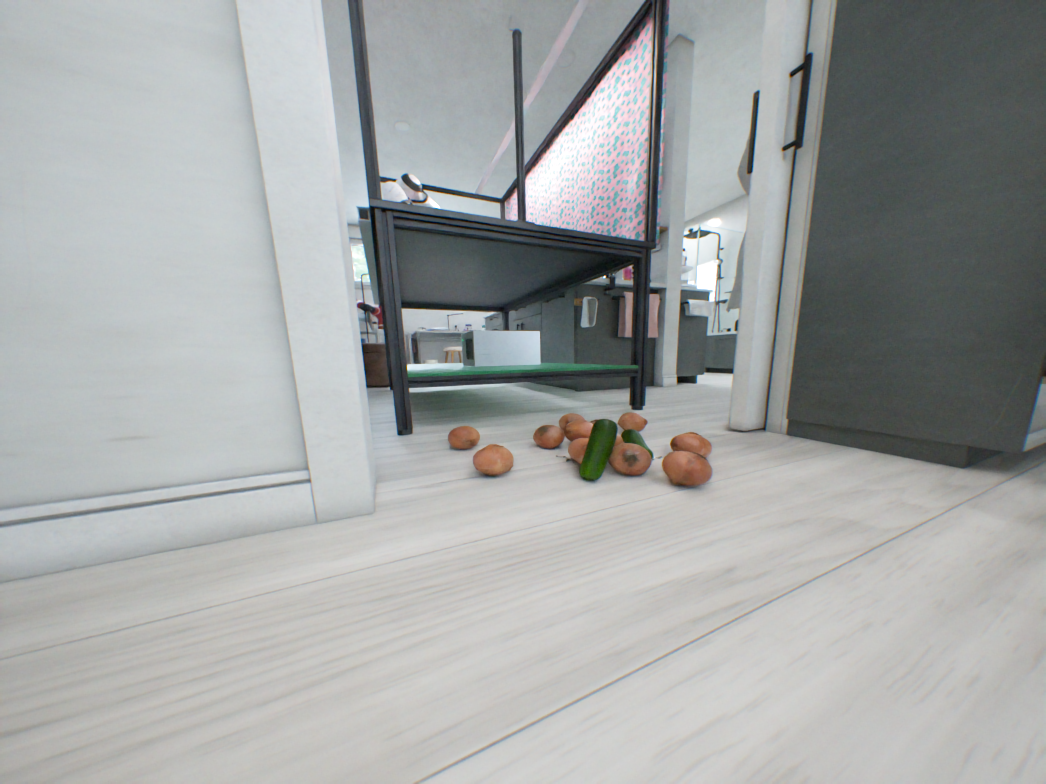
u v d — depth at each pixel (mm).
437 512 439
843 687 202
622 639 238
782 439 770
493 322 3043
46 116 288
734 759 167
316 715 191
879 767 163
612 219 1316
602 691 202
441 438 840
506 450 569
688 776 161
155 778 164
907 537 360
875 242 626
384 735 181
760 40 1730
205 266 345
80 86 293
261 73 329
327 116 367
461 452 714
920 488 486
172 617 267
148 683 212
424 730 183
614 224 1310
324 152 359
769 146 716
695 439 614
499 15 1578
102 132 302
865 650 226
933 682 204
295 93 342
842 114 651
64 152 295
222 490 373
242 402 375
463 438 704
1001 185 496
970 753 168
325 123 355
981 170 511
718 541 360
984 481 507
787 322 783
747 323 795
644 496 477
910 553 332
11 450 310
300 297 370
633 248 1083
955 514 408
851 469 568
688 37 1706
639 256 1098
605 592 286
